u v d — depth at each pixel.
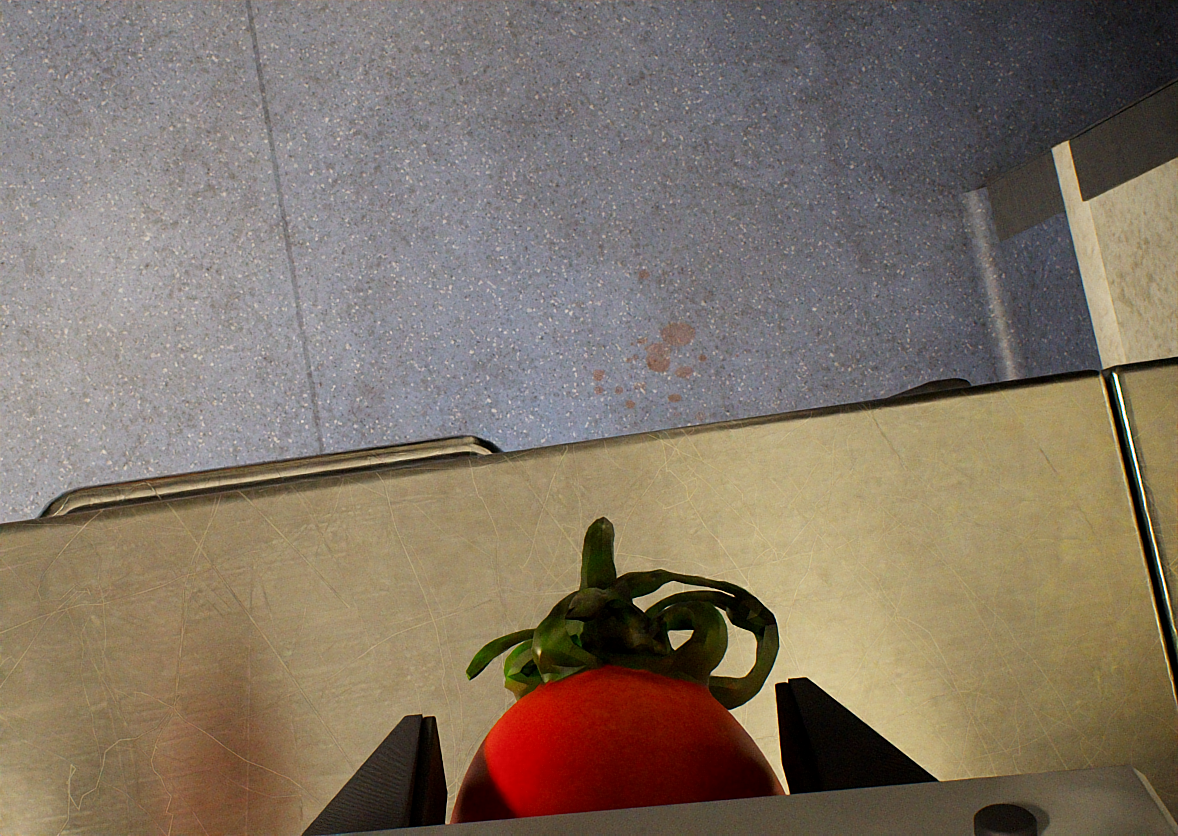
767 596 0.497
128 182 1.408
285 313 1.419
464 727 0.469
